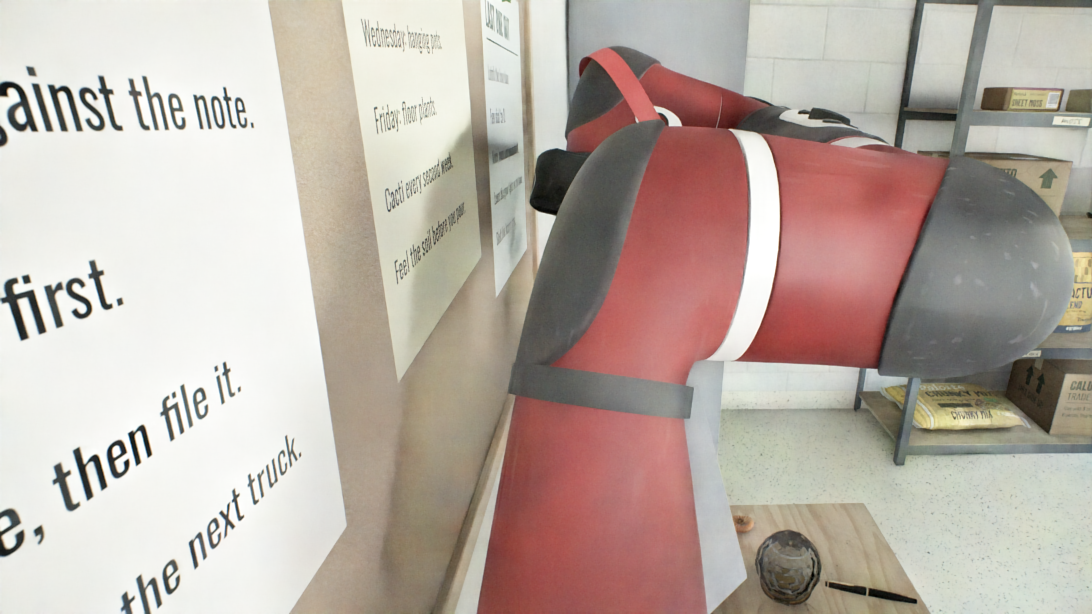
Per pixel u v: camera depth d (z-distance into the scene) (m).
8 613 0.112
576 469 0.208
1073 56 2.565
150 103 0.142
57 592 0.121
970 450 2.595
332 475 0.234
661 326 0.217
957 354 0.258
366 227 0.268
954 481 2.498
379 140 0.279
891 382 3.036
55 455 0.120
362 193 0.263
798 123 0.462
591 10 1.497
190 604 0.157
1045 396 2.708
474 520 0.453
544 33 1.048
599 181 0.237
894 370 0.270
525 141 0.751
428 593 0.362
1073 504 2.377
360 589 0.264
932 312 0.243
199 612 0.160
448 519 0.406
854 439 2.788
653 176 0.233
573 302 0.219
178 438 0.151
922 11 2.463
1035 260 0.246
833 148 0.260
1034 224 0.250
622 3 1.495
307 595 0.218
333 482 0.235
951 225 0.240
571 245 0.231
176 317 0.150
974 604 1.888
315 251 0.222
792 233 0.231
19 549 0.114
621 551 0.205
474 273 0.480
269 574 0.192
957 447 2.586
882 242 0.238
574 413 0.211
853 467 2.575
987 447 2.595
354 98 0.255
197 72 0.158
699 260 0.222
